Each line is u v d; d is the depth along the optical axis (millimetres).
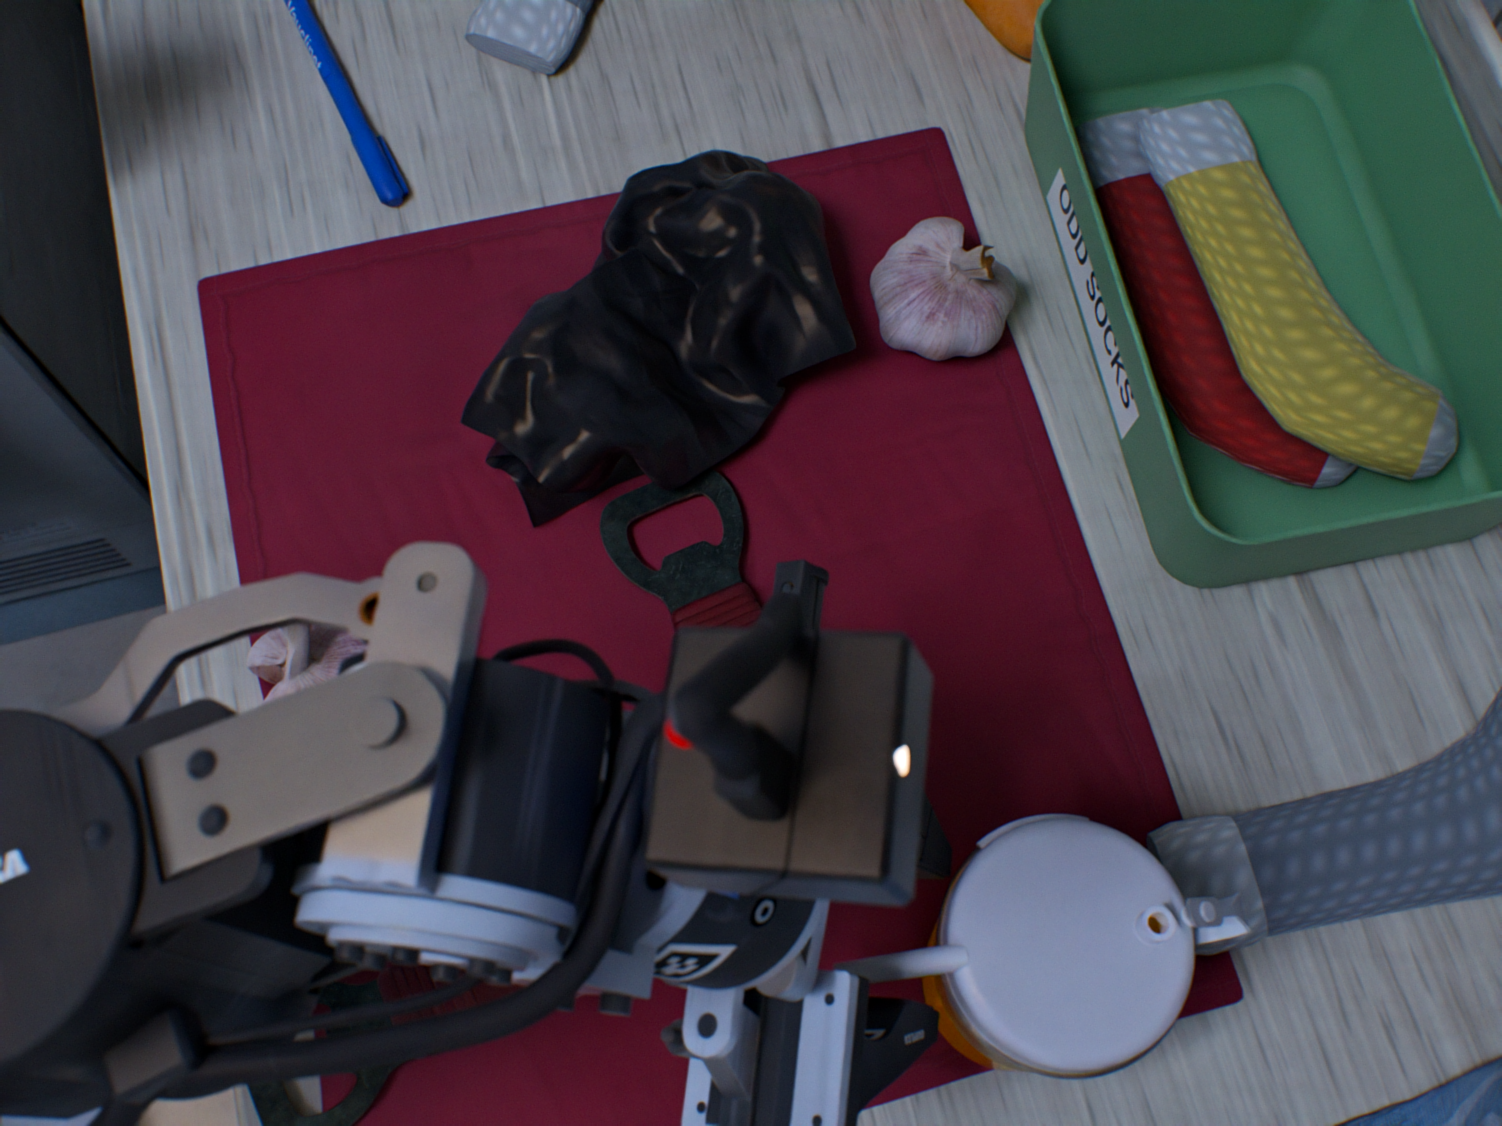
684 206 612
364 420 630
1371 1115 538
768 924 365
